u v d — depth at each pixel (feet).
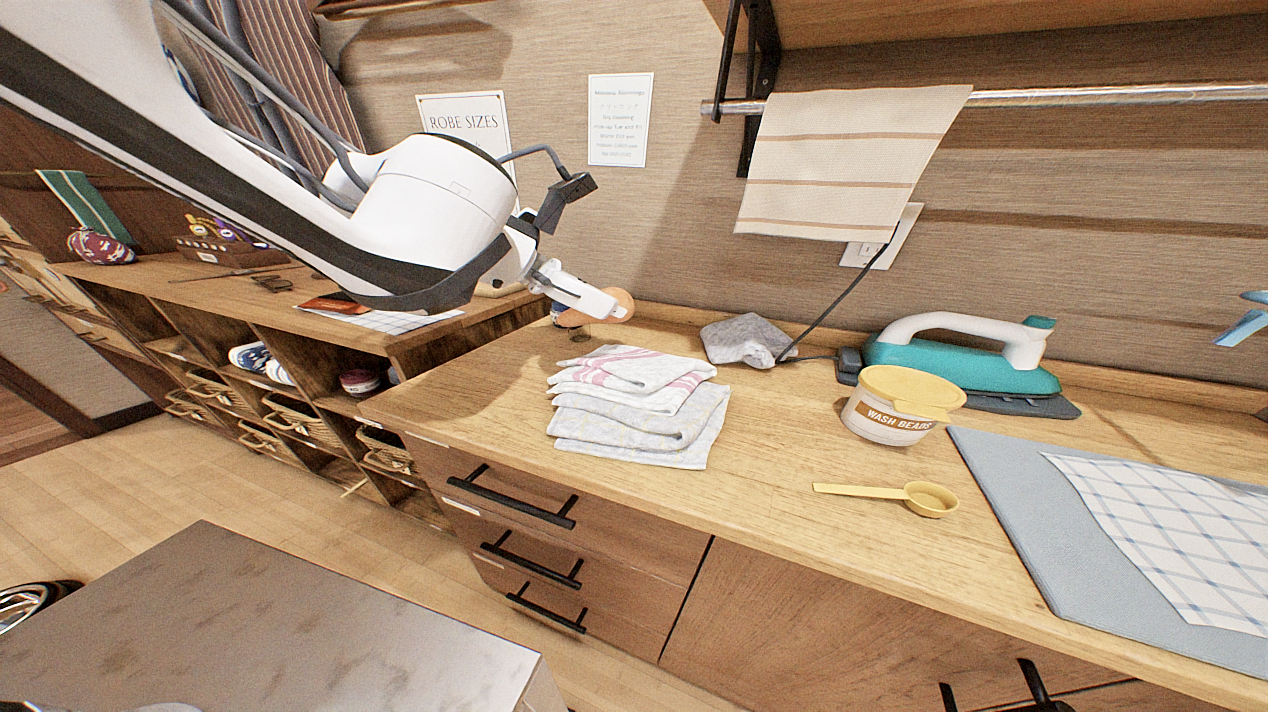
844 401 1.595
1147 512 1.045
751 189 1.175
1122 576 0.867
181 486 3.902
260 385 2.732
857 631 1.199
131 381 4.512
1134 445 1.376
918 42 1.366
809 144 1.053
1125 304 1.596
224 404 3.696
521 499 1.574
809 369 1.869
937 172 1.563
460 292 0.915
